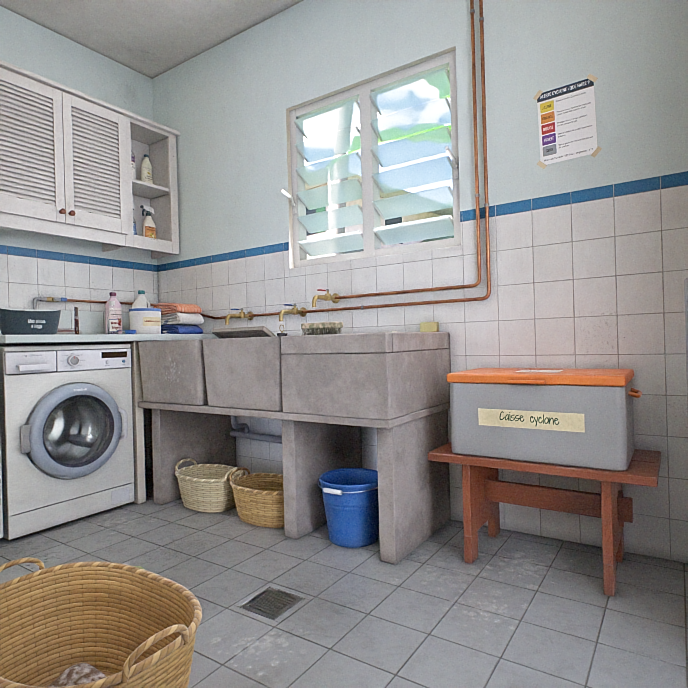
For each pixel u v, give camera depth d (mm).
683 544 1788
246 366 2165
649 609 1493
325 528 2215
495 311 2151
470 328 2214
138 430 2646
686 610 1483
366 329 2517
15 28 2750
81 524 2353
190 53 3176
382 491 1858
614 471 1555
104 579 1311
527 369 1963
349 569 1811
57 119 2632
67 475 2307
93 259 3081
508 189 2118
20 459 2184
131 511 2520
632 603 1528
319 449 2239
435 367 2120
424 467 2053
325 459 2275
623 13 1871
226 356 2232
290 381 2021
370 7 2481
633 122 1859
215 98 3114
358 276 2538
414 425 1985
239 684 1214
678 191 1779
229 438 3003
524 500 1874
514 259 2103
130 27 2902
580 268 1961
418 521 1995
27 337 2177
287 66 2785
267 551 1988
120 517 2435
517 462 1704
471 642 1355
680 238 1778
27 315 2233
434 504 2128
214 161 3129
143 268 3370
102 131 2849
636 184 1850
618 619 1445
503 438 1748
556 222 2008
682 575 1696
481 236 2180
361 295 2494
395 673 1239
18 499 2174
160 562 1914
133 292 3303
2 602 1202
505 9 2113
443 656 1299
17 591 1233
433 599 1585
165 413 2633
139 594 1259
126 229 2949
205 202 3182
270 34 2852
